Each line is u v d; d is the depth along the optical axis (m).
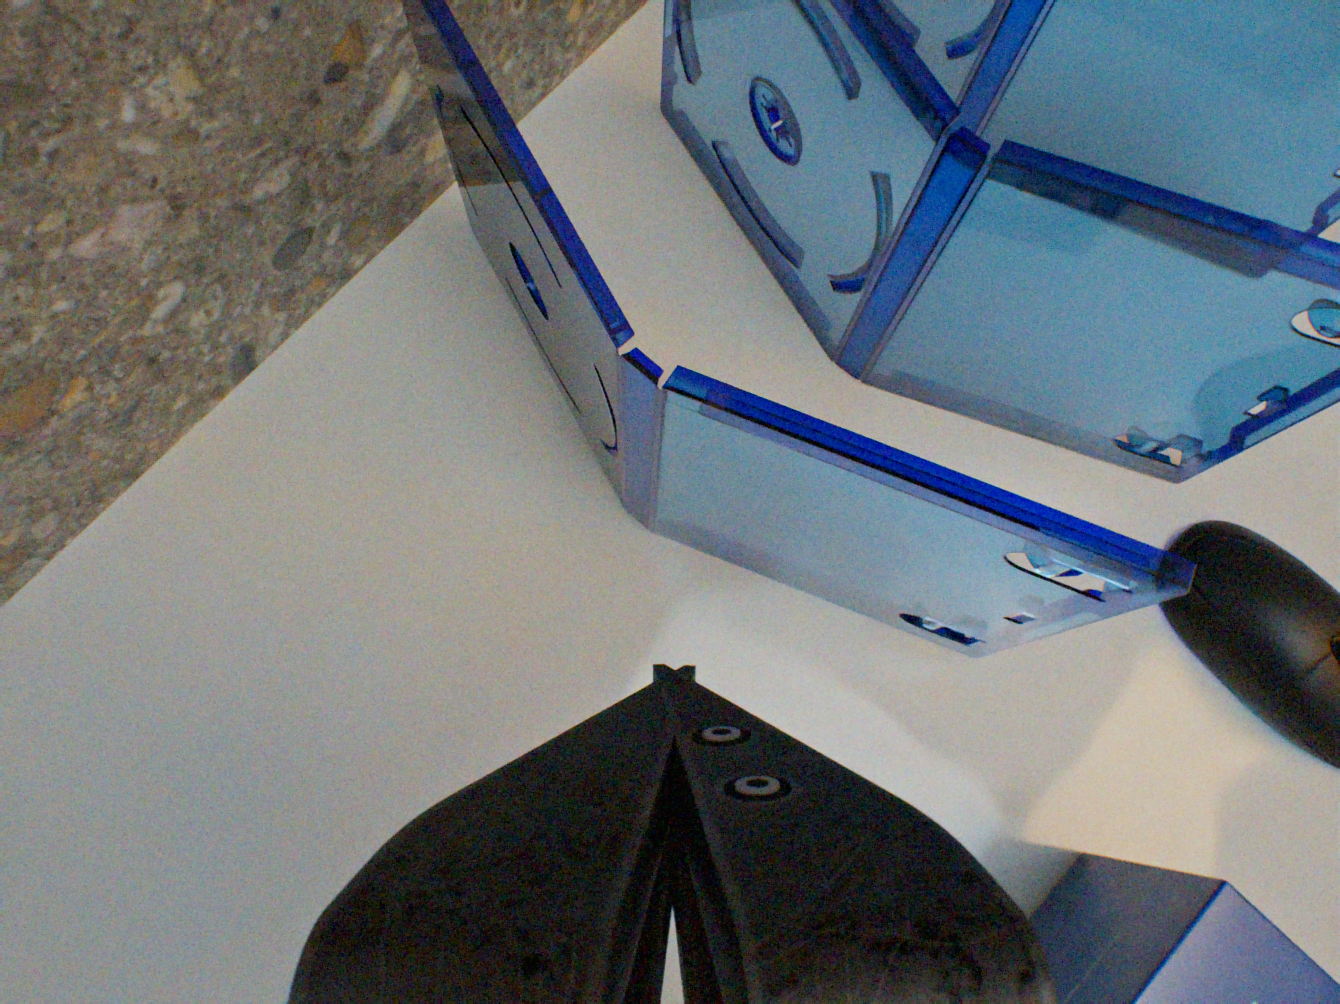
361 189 0.301
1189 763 0.307
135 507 0.311
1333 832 0.304
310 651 0.303
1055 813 0.302
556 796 0.093
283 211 0.280
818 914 0.072
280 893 0.288
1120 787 0.304
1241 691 0.305
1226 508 0.325
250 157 0.255
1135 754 0.307
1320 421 0.333
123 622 0.303
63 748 0.294
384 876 0.077
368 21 0.255
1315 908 0.299
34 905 0.284
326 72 0.256
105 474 0.298
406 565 0.310
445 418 0.321
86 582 0.305
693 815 0.096
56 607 0.303
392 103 0.285
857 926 0.071
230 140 0.246
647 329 0.331
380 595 0.308
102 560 0.307
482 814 0.089
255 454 0.316
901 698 0.307
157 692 0.299
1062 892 0.289
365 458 0.317
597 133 0.346
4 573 0.292
